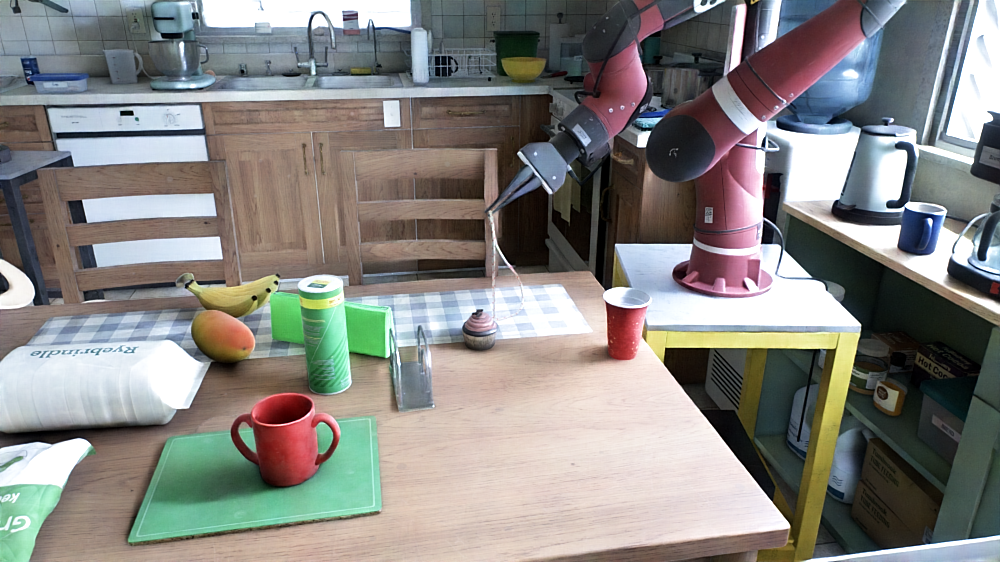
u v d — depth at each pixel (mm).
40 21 3406
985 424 1350
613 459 993
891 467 1743
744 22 1354
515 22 3765
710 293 1503
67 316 1412
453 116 3320
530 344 1306
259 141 3210
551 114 3386
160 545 843
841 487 1939
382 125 3274
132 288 3438
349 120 3247
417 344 1304
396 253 1960
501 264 3703
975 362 1741
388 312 1236
